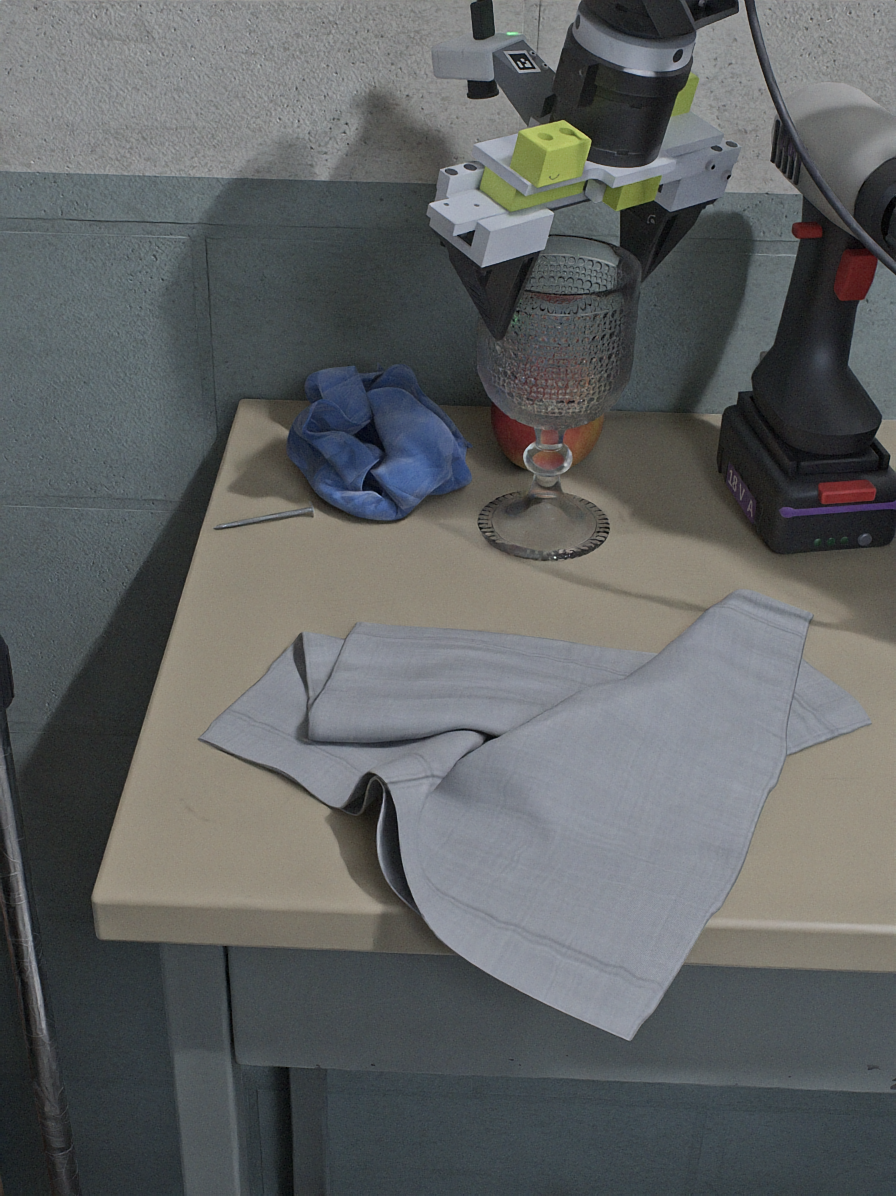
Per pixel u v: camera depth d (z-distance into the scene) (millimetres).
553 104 810
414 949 709
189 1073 805
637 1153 1515
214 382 1095
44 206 1032
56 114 999
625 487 1003
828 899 706
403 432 961
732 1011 765
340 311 1063
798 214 1014
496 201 793
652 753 753
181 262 1049
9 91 992
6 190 1027
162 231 1038
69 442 1125
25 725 1265
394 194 1018
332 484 963
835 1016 764
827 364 927
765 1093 1463
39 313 1073
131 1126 1525
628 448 1045
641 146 794
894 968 703
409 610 887
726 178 871
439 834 733
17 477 1142
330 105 989
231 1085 810
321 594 899
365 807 734
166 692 822
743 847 728
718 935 697
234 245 1041
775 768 761
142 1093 1498
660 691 765
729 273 1037
